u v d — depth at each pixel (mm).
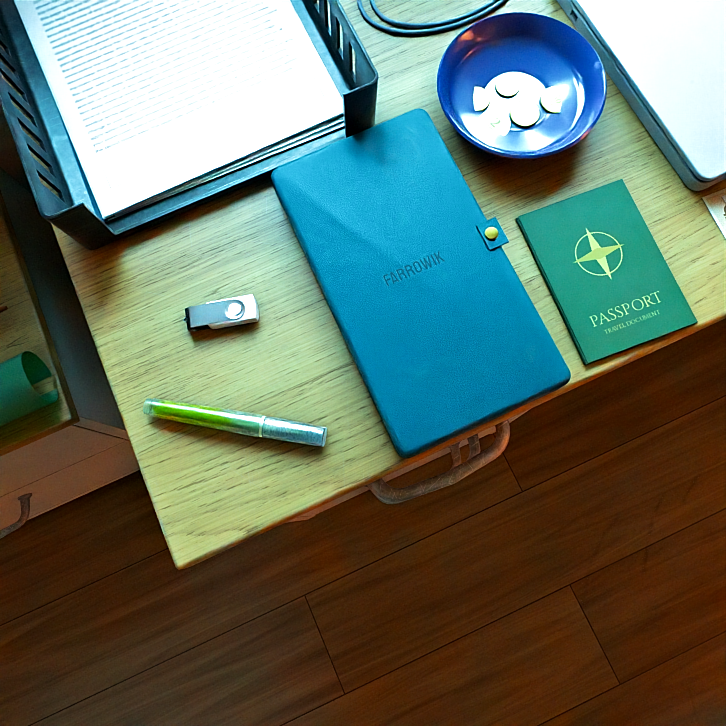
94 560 1147
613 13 495
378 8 528
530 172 488
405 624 1104
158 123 498
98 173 489
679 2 495
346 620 1109
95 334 468
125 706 1088
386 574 1125
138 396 456
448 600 1111
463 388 424
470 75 498
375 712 1073
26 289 738
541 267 468
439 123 501
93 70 512
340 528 1146
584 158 489
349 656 1095
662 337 454
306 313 467
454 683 1079
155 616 1121
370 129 472
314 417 448
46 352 718
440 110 503
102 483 1103
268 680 1090
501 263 444
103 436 851
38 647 1115
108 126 499
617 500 1142
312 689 1084
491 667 1084
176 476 442
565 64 496
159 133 496
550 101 492
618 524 1132
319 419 448
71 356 795
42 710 1090
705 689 1065
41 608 1130
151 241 485
